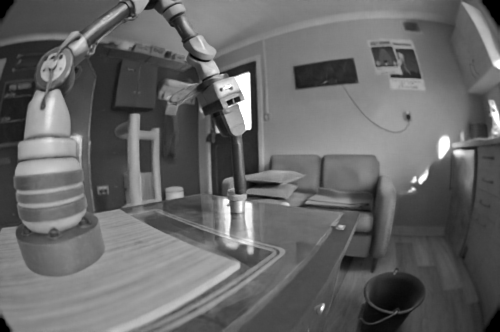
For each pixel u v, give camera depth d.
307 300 0.174
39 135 0.140
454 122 1.036
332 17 1.655
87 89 1.196
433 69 1.091
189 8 1.559
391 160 1.547
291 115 2.168
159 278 0.190
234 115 0.393
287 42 2.086
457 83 0.913
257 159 2.485
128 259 0.220
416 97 1.298
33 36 0.664
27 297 0.052
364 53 1.564
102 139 1.892
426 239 1.207
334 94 1.846
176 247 0.279
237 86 0.367
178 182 2.838
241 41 2.435
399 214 1.501
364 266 1.132
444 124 1.126
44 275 0.107
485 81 0.443
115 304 0.125
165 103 2.592
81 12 0.934
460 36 0.524
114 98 1.867
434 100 1.165
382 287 0.664
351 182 1.532
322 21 1.758
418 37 1.099
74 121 1.141
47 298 0.077
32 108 0.126
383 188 0.977
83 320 0.082
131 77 1.934
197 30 2.050
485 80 0.433
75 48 0.165
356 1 1.248
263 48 2.274
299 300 0.176
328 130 1.930
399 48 1.296
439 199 1.207
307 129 2.070
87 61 1.126
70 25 1.022
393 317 0.423
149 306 0.137
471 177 0.674
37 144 0.132
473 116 0.836
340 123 1.844
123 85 1.867
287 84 2.158
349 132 1.796
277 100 2.256
